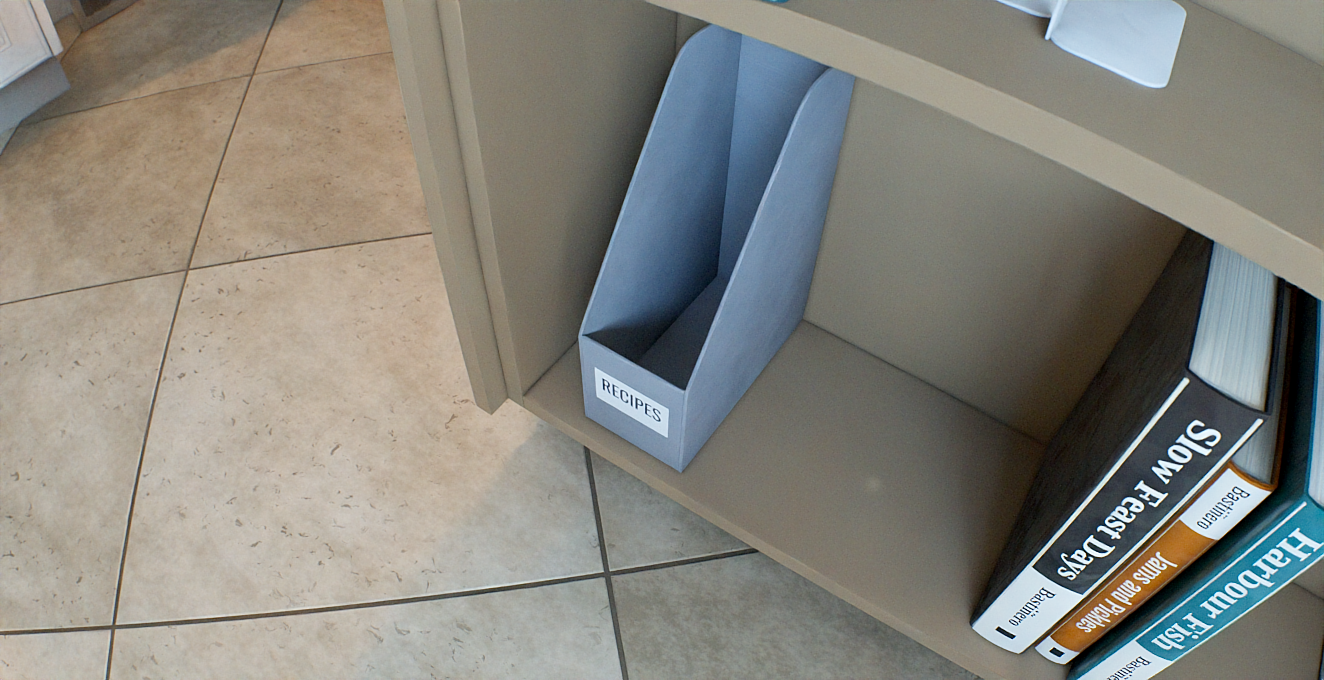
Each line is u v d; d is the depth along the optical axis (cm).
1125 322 51.3
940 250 57.0
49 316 82.3
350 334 82.6
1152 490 35.5
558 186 54.3
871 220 58.9
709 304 70.6
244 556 66.1
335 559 66.7
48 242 90.4
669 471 60.5
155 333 81.4
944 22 30.3
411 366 80.3
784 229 53.7
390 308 85.1
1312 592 54.7
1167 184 25.4
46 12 98.5
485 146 45.6
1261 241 24.4
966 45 29.2
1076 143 26.7
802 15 29.8
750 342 59.6
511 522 70.1
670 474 60.3
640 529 70.4
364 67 115.9
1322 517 29.5
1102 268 49.8
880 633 65.1
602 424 62.5
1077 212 48.3
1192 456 32.8
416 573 66.5
